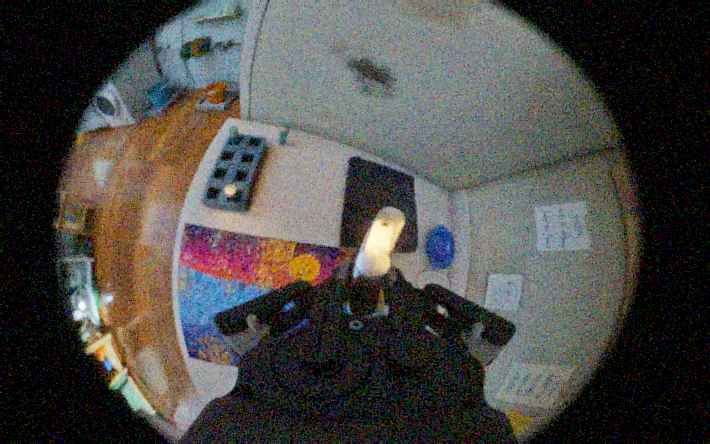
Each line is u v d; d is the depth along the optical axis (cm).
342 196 26.7
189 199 16.4
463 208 37.2
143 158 52.6
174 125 64.8
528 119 10.2
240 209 18.5
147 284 52.3
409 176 31.5
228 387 13.0
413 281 31.3
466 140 20.9
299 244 22.8
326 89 15.8
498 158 22.1
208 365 13.0
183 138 71.1
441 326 7.1
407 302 6.5
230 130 15.1
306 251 23.1
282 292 8.1
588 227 7.8
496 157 22.1
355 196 26.1
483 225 32.3
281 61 10.3
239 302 18.0
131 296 40.9
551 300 13.1
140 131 44.5
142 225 55.3
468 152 23.8
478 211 34.0
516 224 24.3
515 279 21.8
